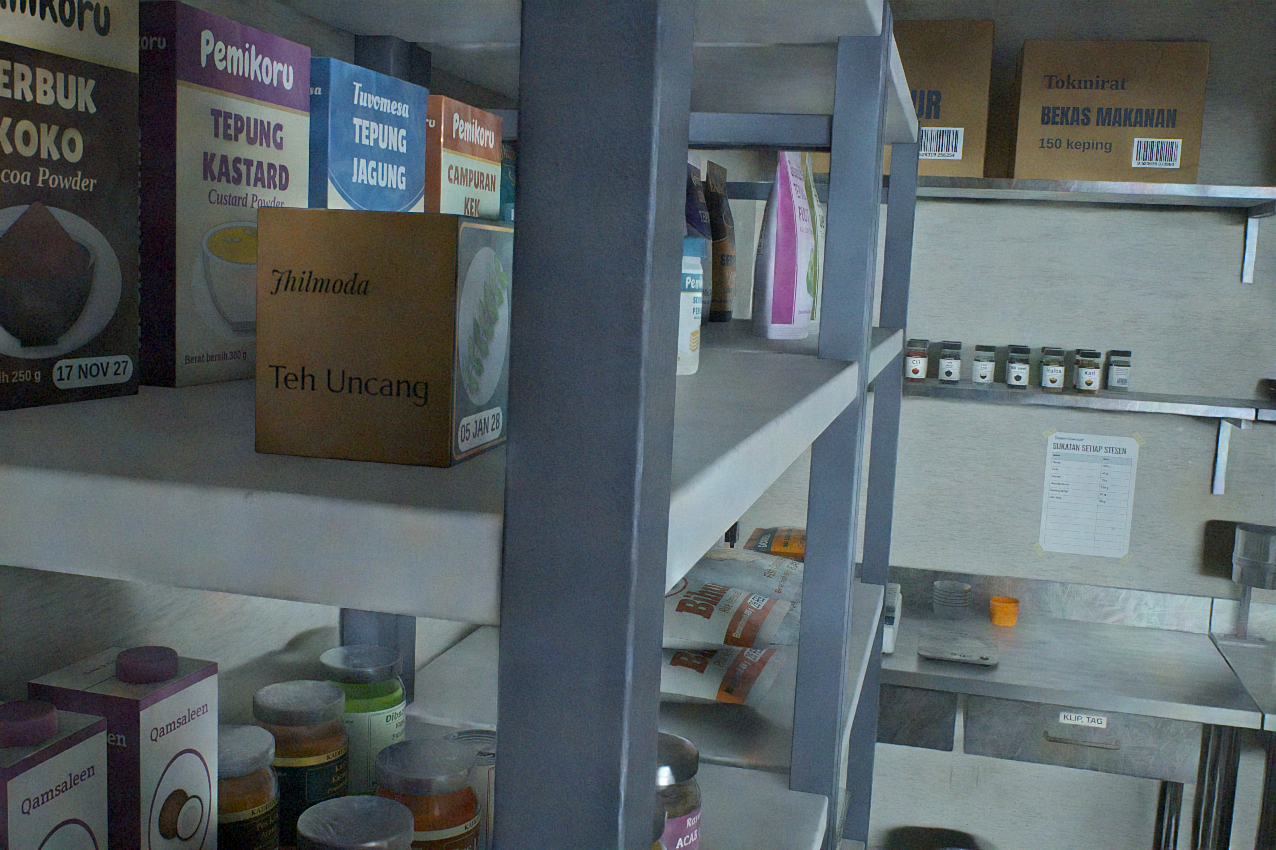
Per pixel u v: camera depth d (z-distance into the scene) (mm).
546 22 302
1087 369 2832
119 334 526
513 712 323
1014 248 3046
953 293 3093
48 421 449
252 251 623
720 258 1620
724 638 1178
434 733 1133
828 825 1041
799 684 1033
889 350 1422
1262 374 2938
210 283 591
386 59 1064
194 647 921
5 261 463
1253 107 2881
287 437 397
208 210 585
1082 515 3073
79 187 497
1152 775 2531
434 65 1215
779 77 1187
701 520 405
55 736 602
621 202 302
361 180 732
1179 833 3098
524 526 317
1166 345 2984
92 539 352
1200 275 2948
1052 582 3088
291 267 390
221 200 595
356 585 333
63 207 489
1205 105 2906
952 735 2623
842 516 1009
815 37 980
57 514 354
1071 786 3151
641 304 303
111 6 505
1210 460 2987
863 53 966
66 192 490
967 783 3216
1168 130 2679
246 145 611
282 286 392
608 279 305
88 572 354
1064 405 2809
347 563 333
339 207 712
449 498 340
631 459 308
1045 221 3022
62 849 605
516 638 321
